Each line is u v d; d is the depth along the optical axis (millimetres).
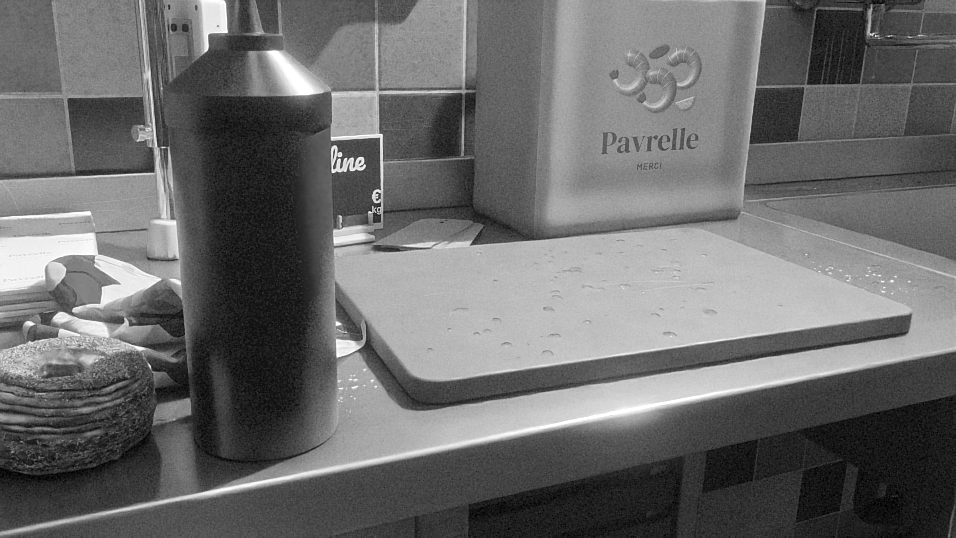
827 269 789
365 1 928
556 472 483
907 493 908
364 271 698
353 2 923
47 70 822
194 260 404
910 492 904
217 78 380
